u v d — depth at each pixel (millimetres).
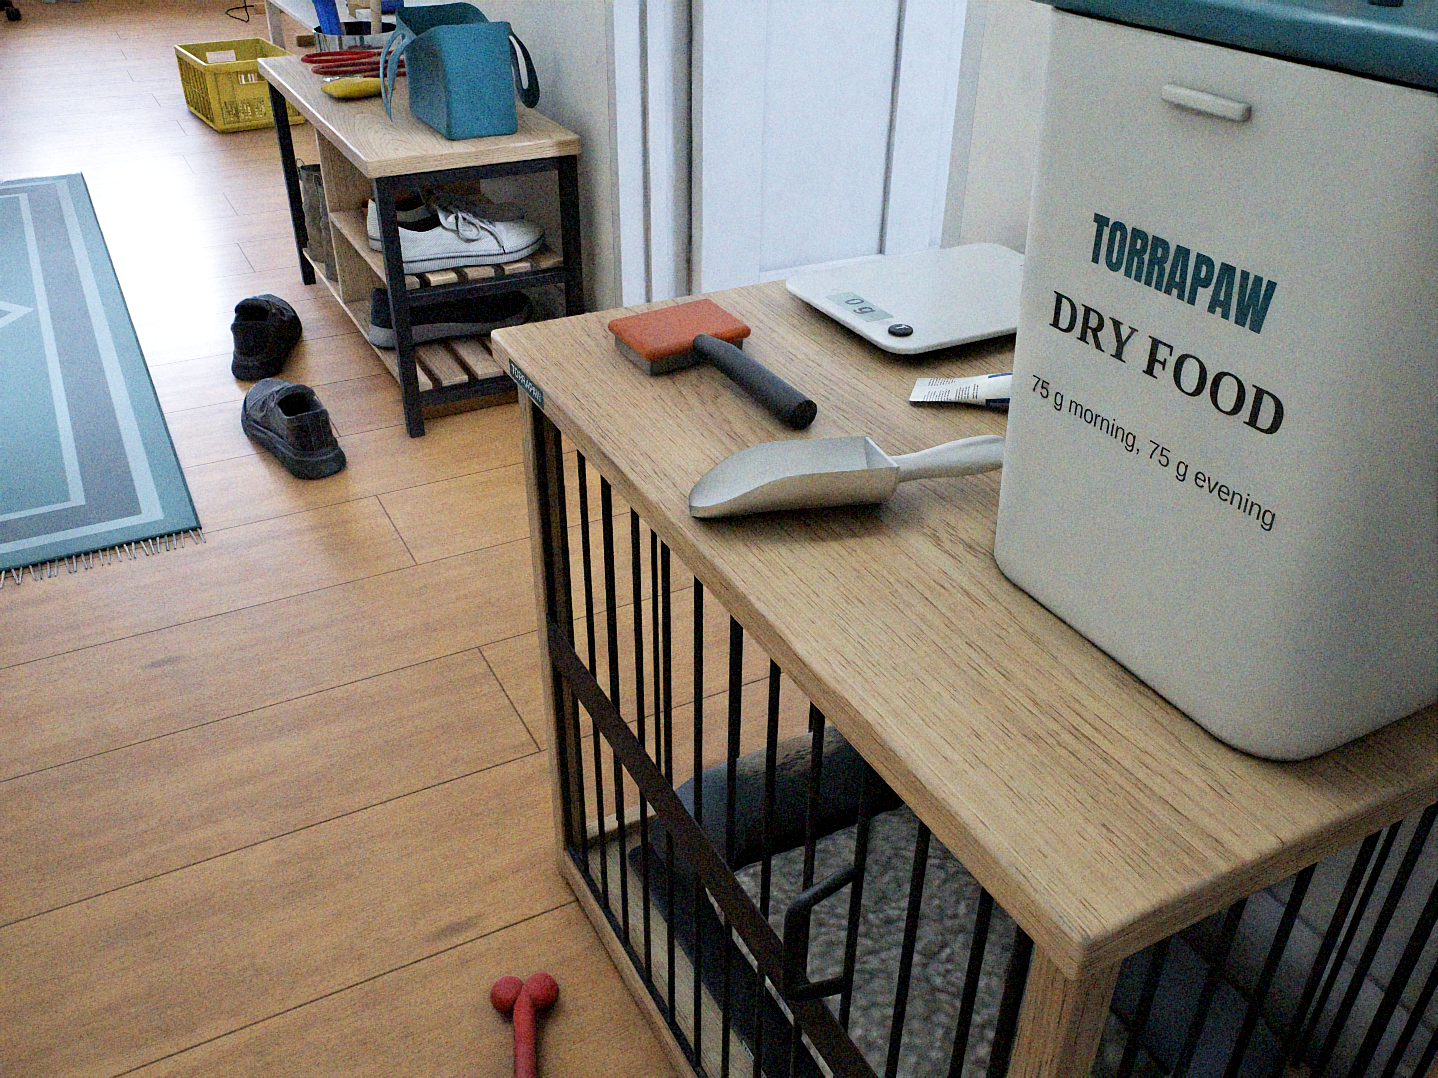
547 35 2009
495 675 1512
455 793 1336
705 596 1665
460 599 1651
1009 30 1070
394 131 1942
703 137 1879
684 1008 1066
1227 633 518
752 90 1878
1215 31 443
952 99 2060
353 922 1184
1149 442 529
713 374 872
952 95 2056
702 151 1891
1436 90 642
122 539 1757
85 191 3205
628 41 1799
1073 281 544
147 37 5102
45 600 1636
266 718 1438
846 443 737
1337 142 414
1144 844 490
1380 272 414
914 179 2087
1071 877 475
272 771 1362
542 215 2238
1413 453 442
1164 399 514
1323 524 465
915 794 530
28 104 4054
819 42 1903
